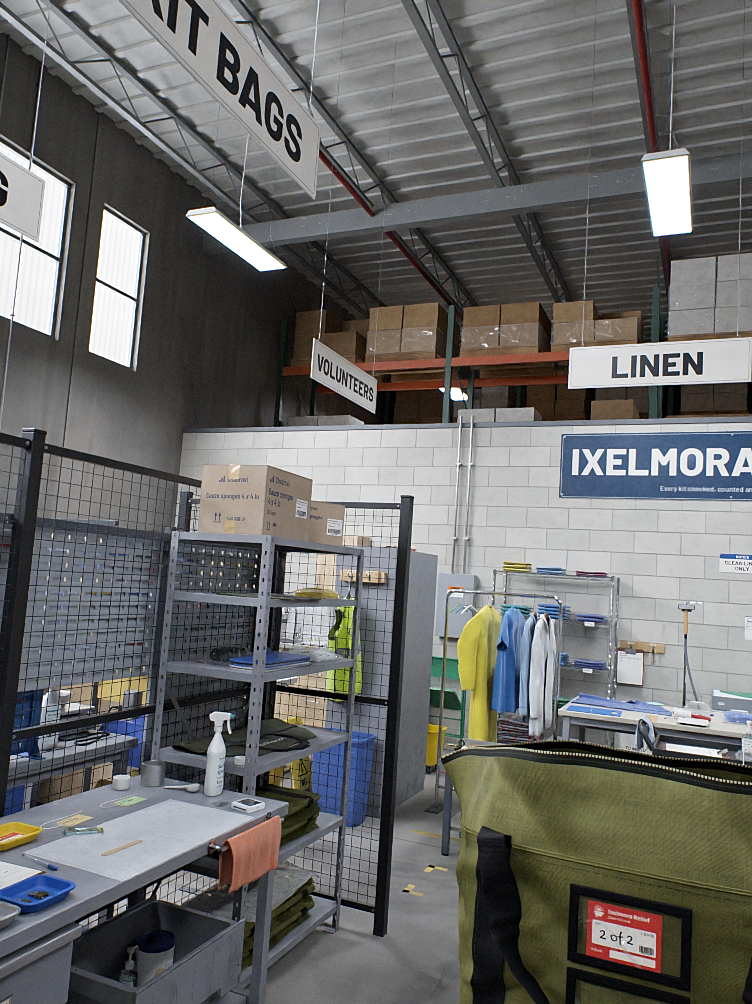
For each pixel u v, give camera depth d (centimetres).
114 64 699.5
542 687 512.7
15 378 696.7
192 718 342.3
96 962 250.5
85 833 224.5
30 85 704.9
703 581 675.0
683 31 622.8
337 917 348.5
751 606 657.9
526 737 678.7
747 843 104.5
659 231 627.8
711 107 713.0
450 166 845.5
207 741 312.4
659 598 688.0
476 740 496.5
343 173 790.4
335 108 755.7
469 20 621.5
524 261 1078.8
